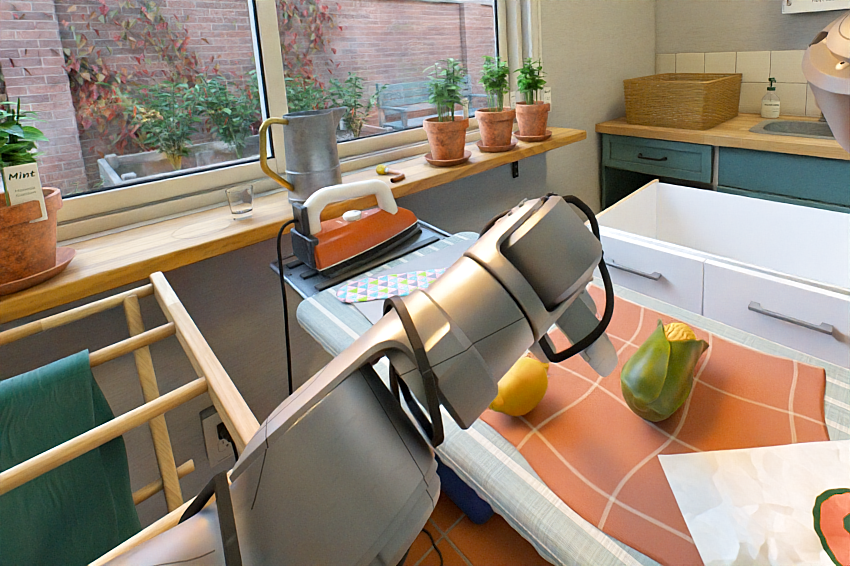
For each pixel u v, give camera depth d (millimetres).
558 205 248
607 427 441
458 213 1477
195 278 940
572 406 469
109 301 632
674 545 335
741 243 1285
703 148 1745
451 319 206
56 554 496
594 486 382
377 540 156
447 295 216
